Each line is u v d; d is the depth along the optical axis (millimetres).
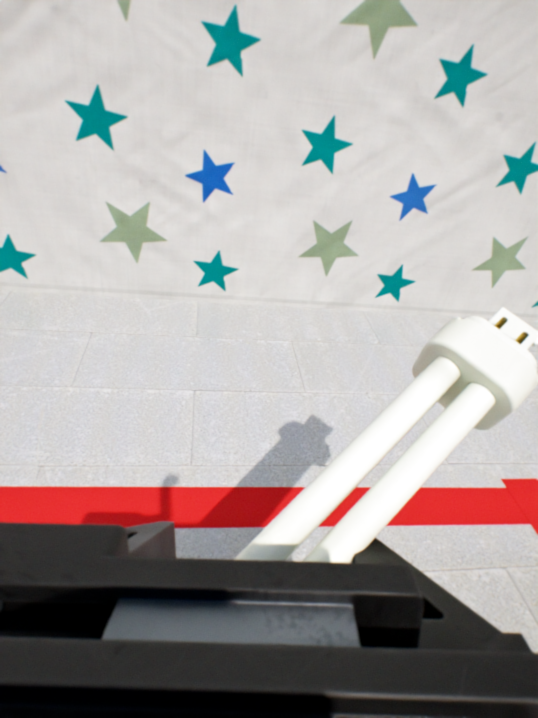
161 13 331
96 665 62
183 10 331
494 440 352
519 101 393
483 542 274
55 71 344
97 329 408
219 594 76
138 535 112
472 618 100
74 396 333
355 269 472
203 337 419
